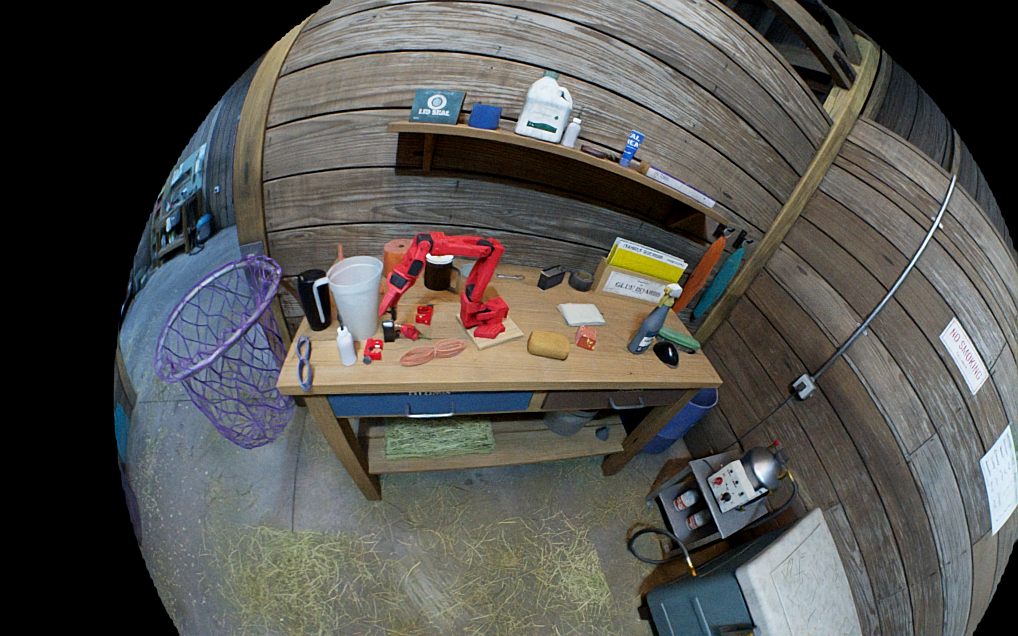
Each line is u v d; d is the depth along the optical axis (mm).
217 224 1388
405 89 419
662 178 789
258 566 624
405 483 1216
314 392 504
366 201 654
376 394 623
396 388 593
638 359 936
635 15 341
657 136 747
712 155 826
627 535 1456
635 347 922
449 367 659
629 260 1032
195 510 498
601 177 852
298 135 350
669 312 1252
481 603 1018
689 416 1538
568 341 805
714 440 1774
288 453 1006
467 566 1100
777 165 867
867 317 879
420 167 659
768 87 543
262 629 452
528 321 862
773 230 1164
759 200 1026
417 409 717
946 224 349
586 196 907
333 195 580
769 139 756
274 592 607
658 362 968
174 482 437
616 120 682
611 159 747
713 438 1781
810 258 1104
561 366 791
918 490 634
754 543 1080
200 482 595
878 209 682
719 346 1723
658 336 1043
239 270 1394
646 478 1730
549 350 766
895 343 761
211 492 626
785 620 582
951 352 489
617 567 1325
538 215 920
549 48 436
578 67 506
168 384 592
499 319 755
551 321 900
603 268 1042
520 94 551
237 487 750
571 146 672
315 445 1104
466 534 1186
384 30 205
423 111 447
